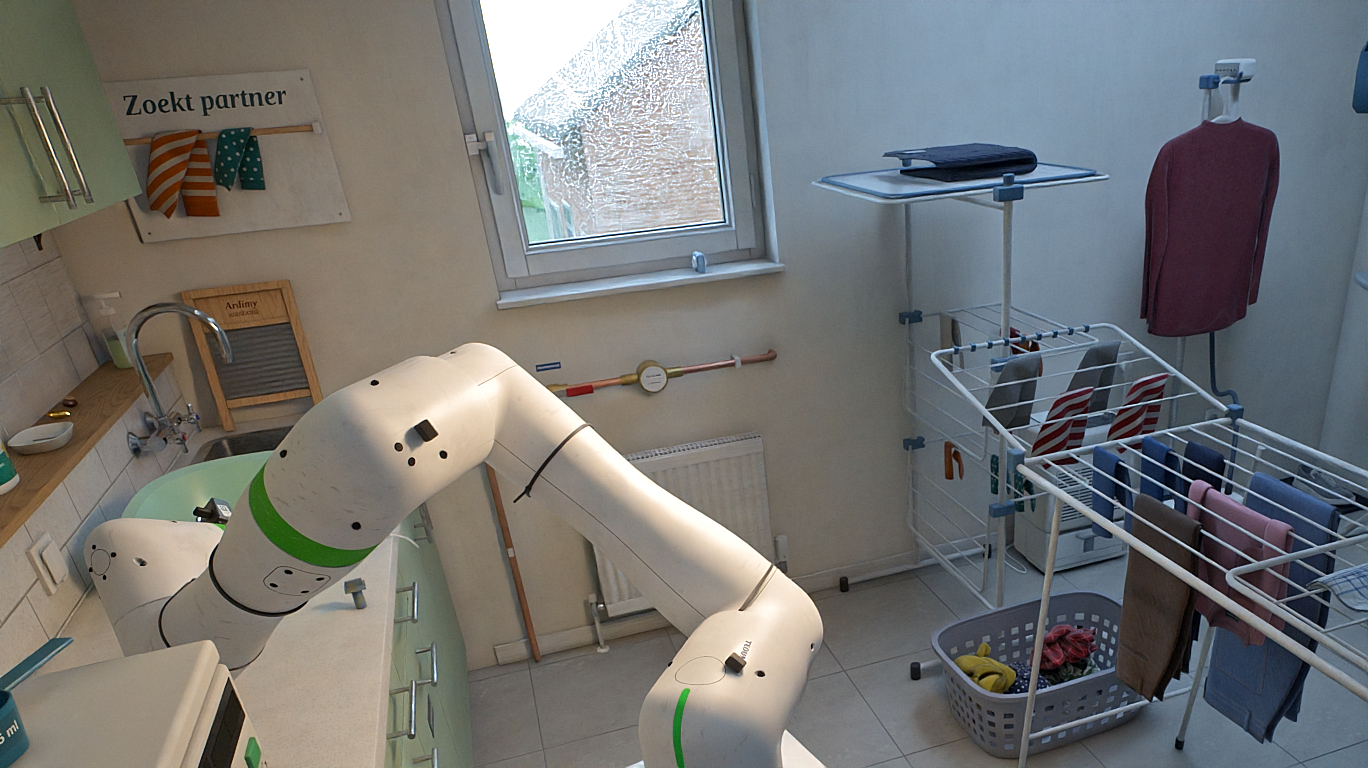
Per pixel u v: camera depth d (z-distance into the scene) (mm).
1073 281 3271
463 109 2546
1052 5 2853
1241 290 3286
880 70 2760
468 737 2554
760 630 1000
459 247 2573
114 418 1989
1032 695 2210
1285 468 3992
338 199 2417
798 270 2922
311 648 1504
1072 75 2965
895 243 2994
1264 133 3051
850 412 3185
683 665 944
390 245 2514
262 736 1306
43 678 748
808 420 3145
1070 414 2191
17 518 1522
